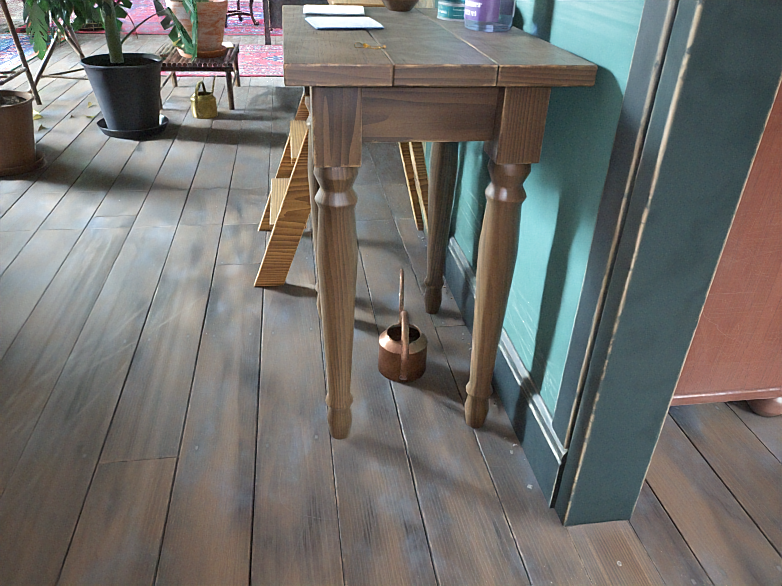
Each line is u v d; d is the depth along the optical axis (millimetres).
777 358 1249
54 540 1051
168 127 3108
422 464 1227
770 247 1102
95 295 1726
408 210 2311
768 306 1173
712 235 831
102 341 1542
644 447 1032
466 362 1519
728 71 716
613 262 882
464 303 1666
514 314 1321
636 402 974
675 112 732
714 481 1215
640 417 993
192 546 1050
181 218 2183
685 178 780
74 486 1151
